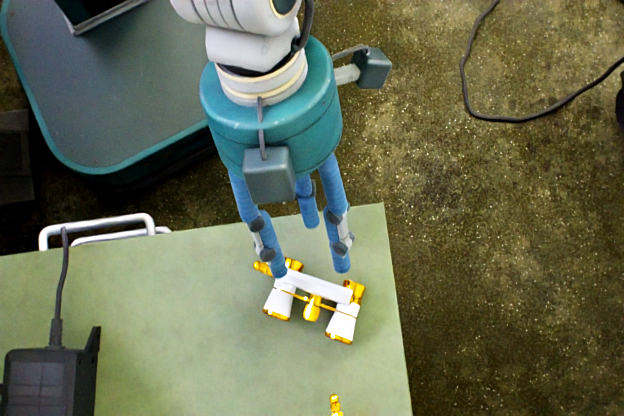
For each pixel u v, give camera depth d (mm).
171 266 768
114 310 762
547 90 1773
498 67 1782
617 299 1701
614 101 1768
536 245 1720
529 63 1783
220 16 481
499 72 1781
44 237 853
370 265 767
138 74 1515
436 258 1718
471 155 1752
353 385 750
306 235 772
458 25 1798
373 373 752
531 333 1692
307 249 770
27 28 1530
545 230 1725
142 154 1491
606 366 1680
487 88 1775
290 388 750
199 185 1746
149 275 767
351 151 1755
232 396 749
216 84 560
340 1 1809
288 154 538
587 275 1710
